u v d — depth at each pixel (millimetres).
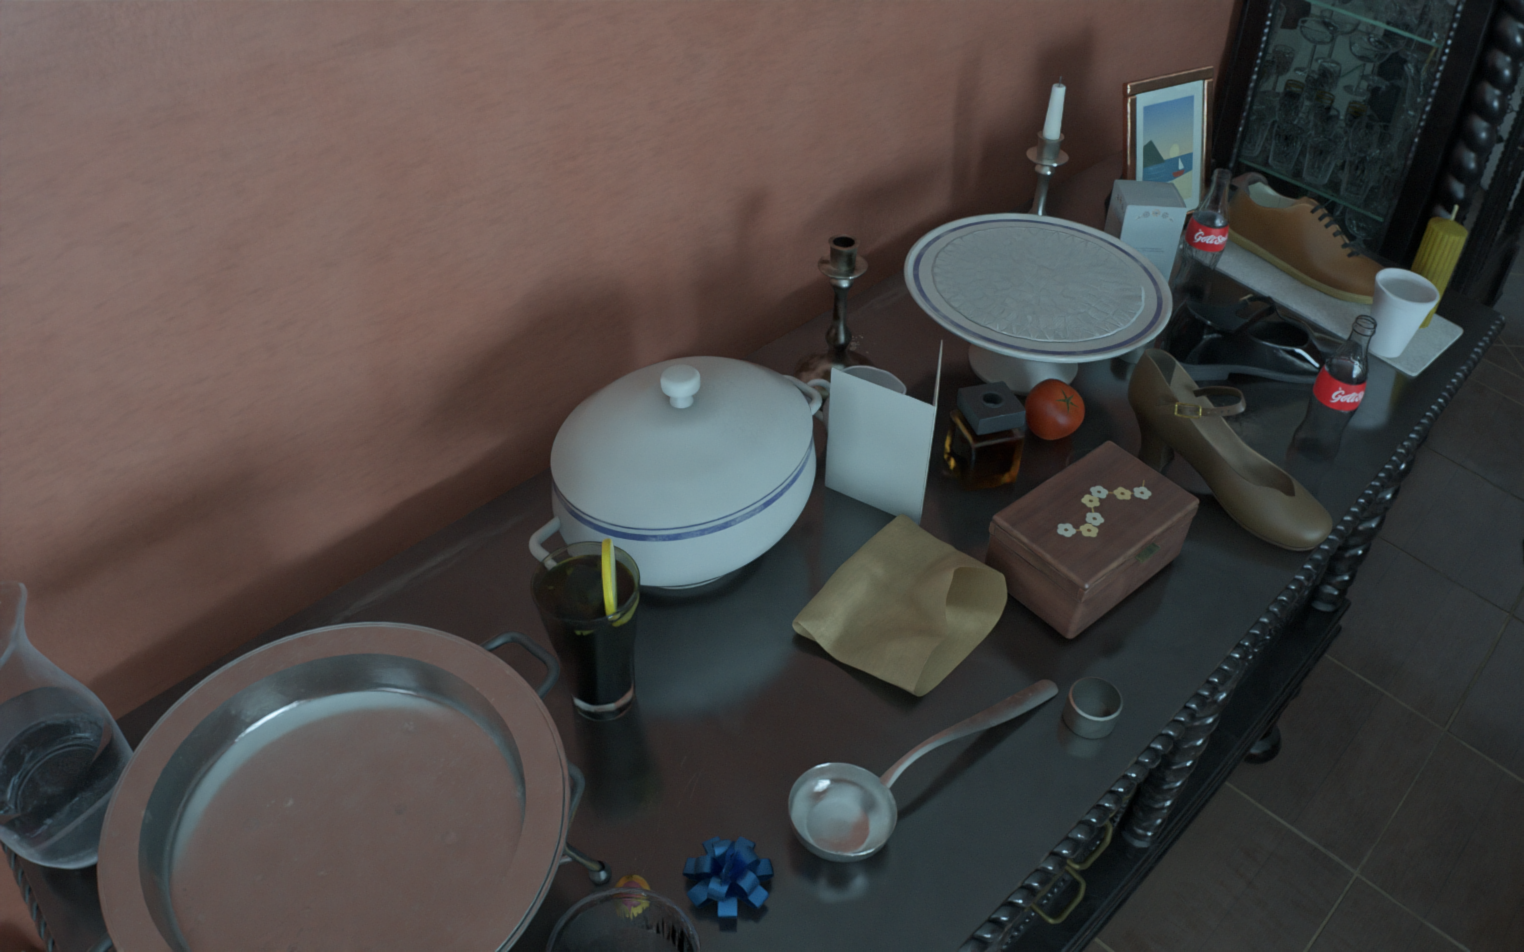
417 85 897
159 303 827
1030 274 1208
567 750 885
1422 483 2530
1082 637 972
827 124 1295
